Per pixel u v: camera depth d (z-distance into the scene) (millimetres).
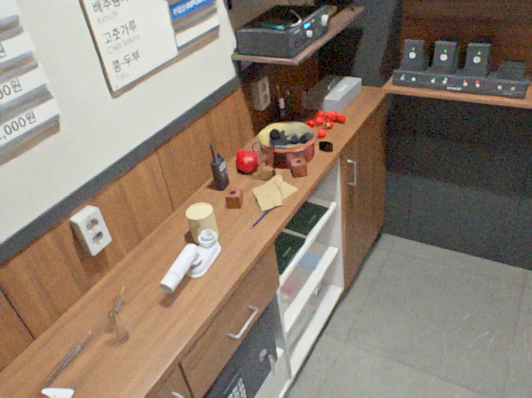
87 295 1294
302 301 1883
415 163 2318
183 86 1475
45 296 1190
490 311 2168
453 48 1760
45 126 1075
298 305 1869
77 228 1206
